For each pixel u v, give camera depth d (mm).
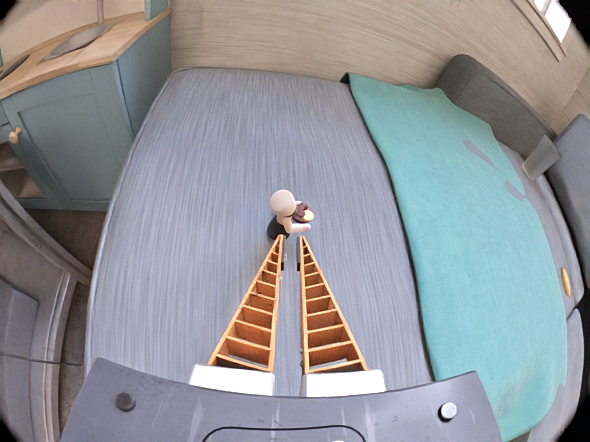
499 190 387
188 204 247
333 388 71
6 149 400
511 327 233
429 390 53
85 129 360
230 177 271
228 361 83
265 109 333
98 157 432
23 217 253
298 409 52
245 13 456
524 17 286
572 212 447
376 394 55
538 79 478
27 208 572
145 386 52
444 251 271
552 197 535
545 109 590
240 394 56
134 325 179
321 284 128
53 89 251
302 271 138
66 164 425
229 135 296
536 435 128
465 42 471
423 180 327
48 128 323
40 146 353
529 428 144
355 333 212
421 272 249
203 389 55
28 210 570
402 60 573
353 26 494
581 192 395
